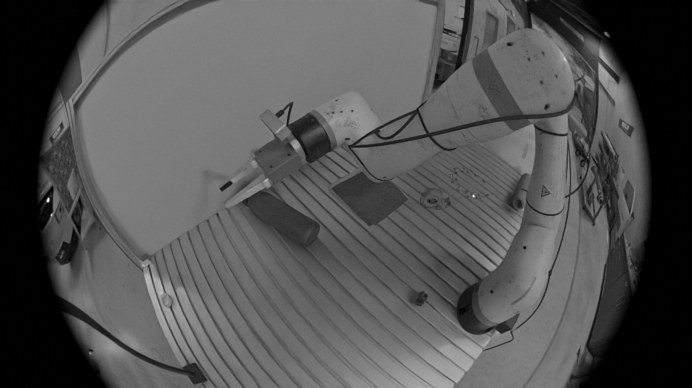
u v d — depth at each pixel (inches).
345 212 28.15
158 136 15.79
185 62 13.76
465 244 24.71
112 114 9.68
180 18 9.94
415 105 44.77
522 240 14.79
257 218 26.36
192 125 18.21
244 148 24.49
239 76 18.83
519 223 26.94
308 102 26.95
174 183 19.84
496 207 28.78
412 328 18.39
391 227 26.29
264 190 29.43
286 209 23.53
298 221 22.78
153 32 8.47
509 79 7.47
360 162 20.42
